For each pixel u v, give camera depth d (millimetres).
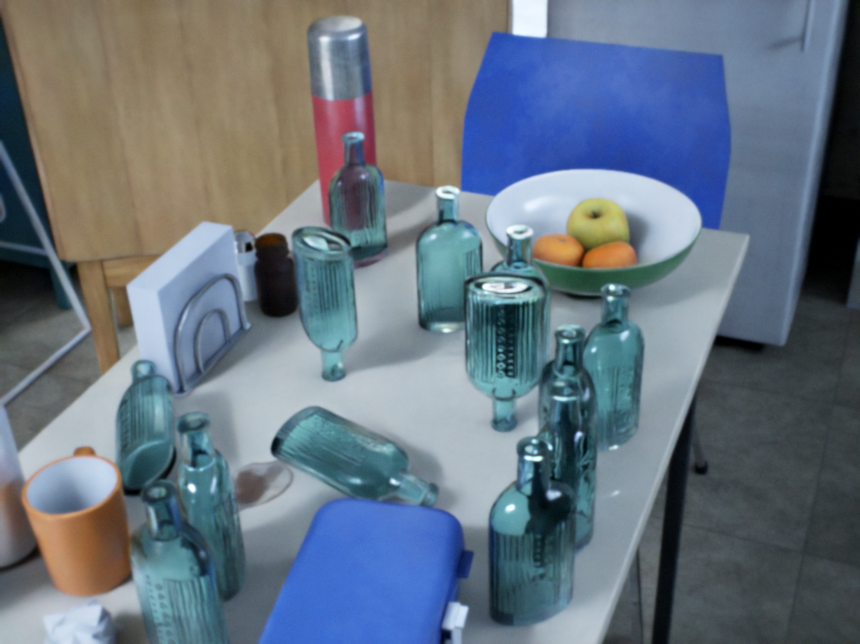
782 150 2270
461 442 1145
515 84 1919
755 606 1937
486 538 1030
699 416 2373
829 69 2185
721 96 1784
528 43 1897
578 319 1326
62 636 907
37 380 2558
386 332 1316
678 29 2225
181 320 1198
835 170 2916
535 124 1930
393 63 2158
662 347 1273
